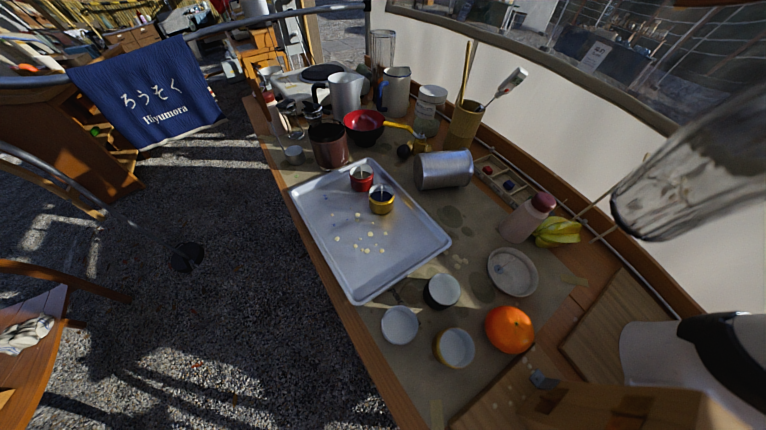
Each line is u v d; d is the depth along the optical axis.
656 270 0.319
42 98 0.791
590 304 0.328
